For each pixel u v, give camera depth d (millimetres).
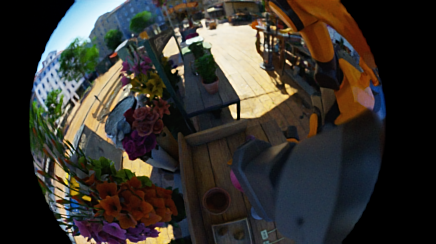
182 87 1395
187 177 414
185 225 639
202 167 538
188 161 493
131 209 172
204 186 480
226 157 541
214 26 6947
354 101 120
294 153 59
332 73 158
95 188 121
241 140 574
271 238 251
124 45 2222
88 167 161
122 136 385
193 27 3601
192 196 387
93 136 1079
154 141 430
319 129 427
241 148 124
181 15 3973
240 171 108
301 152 52
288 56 1930
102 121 1604
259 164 88
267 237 258
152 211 220
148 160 449
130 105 775
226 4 7314
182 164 422
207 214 397
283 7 74
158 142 493
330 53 115
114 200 132
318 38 102
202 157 569
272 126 572
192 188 421
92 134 1065
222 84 780
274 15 2922
